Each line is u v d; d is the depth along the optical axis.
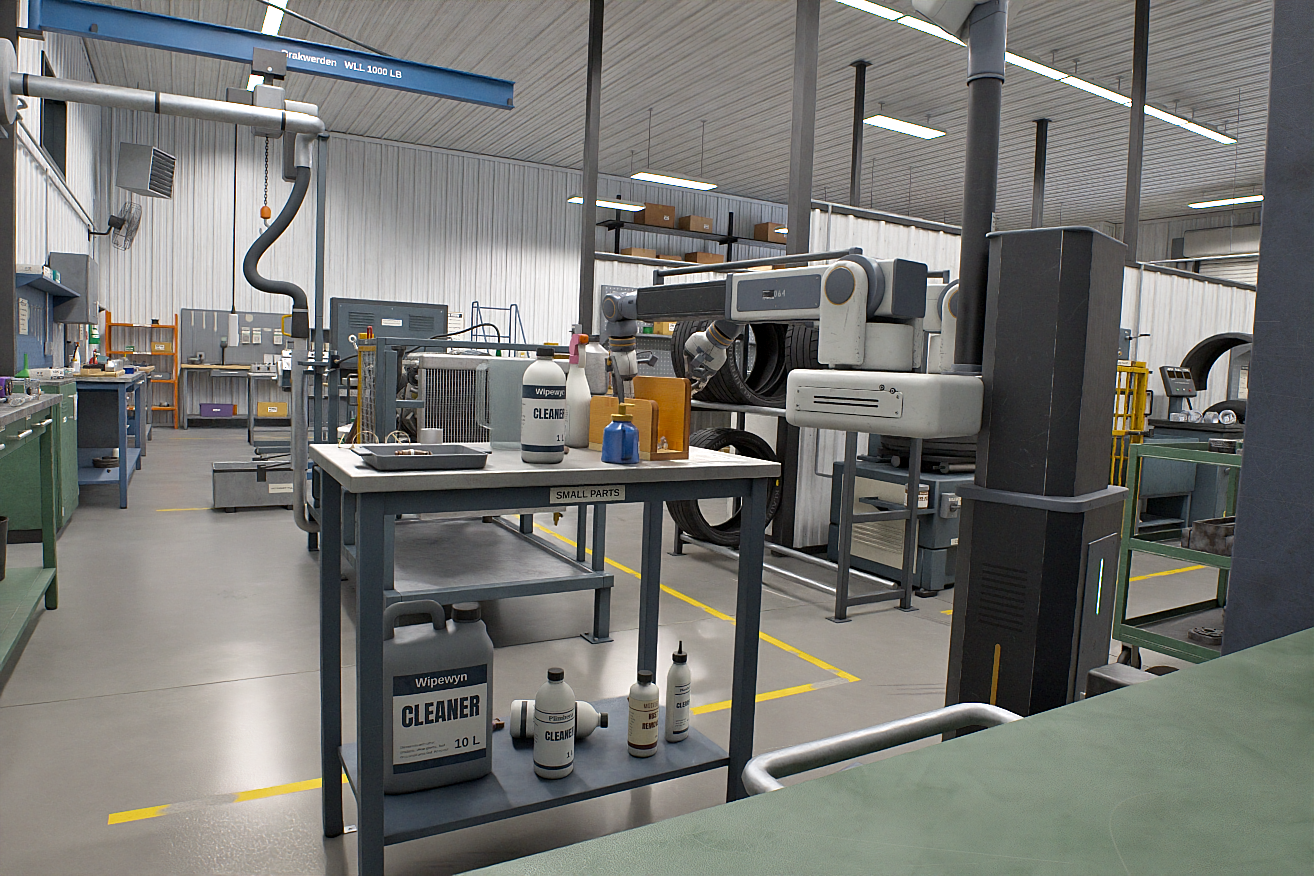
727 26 8.169
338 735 1.845
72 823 1.835
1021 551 1.204
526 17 8.111
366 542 1.409
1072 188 14.203
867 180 14.433
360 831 1.457
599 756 1.861
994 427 1.252
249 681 2.735
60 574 3.881
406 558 3.514
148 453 8.593
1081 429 1.200
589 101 7.412
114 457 6.214
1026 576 1.199
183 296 11.707
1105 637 1.301
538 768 1.751
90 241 10.193
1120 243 1.260
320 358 4.399
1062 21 7.597
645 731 1.854
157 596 3.622
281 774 2.132
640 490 1.675
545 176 14.248
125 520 5.192
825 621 3.697
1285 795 0.373
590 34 7.389
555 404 1.620
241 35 5.537
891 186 14.828
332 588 1.811
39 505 4.461
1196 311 7.061
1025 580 1.200
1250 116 9.834
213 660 2.903
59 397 3.258
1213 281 7.132
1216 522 2.973
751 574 1.824
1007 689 1.223
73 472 4.999
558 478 1.553
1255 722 0.459
